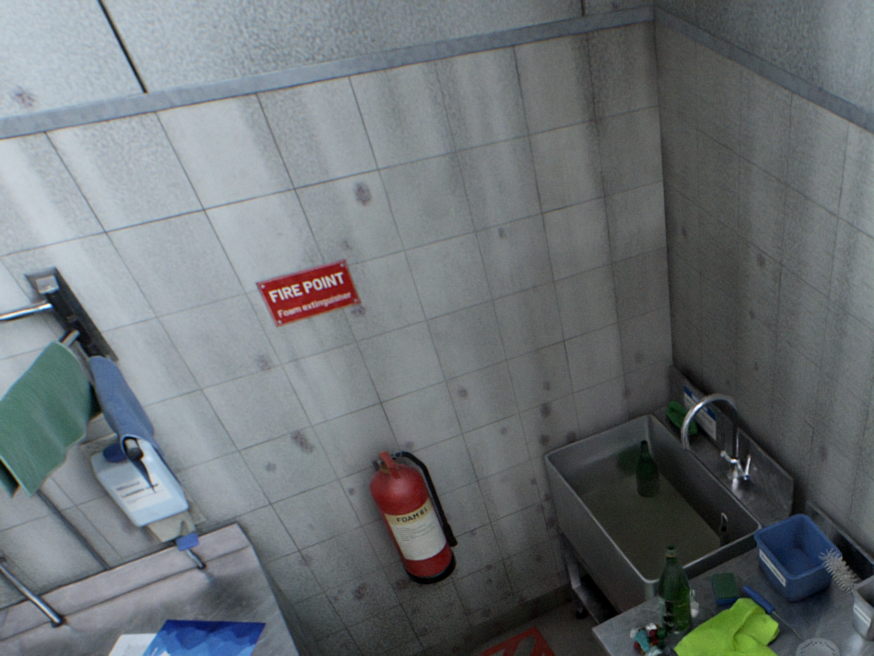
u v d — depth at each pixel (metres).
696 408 2.336
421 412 2.423
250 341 2.017
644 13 2.034
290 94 1.736
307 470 2.336
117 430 1.615
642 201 2.380
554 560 3.194
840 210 1.799
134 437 1.611
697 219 2.310
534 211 2.213
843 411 2.129
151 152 1.667
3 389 1.791
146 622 2.184
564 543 3.004
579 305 2.491
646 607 2.274
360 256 2.033
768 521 2.530
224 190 1.781
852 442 2.158
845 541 2.331
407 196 2.003
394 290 2.138
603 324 2.588
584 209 2.292
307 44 1.696
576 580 3.185
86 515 2.068
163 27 1.555
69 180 1.623
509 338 2.428
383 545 2.668
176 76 1.612
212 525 2.281
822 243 1.900
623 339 2.672
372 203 1.969
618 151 2.237
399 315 2.190
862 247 1.793
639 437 2.908
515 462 2.755
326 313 2.077
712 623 2.237
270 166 1.800
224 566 2.317
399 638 2.991
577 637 3.304
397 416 2.386
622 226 2.396
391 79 1.822
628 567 2.431
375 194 1.959
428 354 2.313
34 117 1.532
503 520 2.899
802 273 2.015
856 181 1.718
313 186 1.873
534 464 2.809
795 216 1.939
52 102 1.536
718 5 1.836
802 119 1.772
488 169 2.071
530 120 2.051
